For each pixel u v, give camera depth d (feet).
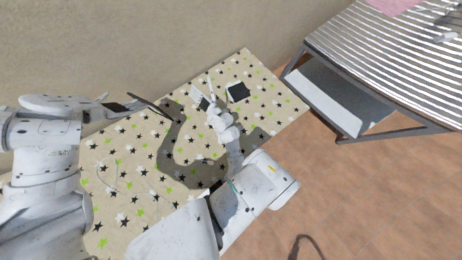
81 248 1.226
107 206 2.322
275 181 1.006
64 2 1.488
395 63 3.500
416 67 3.442
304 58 6.580
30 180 1.139
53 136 1.125
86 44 1.749
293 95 2.966
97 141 2.679
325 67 5.429
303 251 4.207
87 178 2.469
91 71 1.975
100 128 2.847
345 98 4.967
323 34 3.893
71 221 1.293
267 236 4.296
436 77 3.343
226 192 0.941
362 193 4.693
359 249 4.266
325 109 4.841
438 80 3.319
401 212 4.568
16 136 1.044
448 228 4.504
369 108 4.824
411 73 3.411
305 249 4.221
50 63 1.746
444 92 3.228
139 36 1.952
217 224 0.829
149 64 2.332
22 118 1.108
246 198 0.882
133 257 0.589
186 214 0.631
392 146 5.181
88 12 1.586
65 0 1.483
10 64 1.648
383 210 4.567
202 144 2.626
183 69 2.865
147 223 2.226
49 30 1.568
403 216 4.540
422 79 3.340
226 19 2.593
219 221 0.845
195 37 2.462
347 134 4.630
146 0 1.741
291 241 4.268
